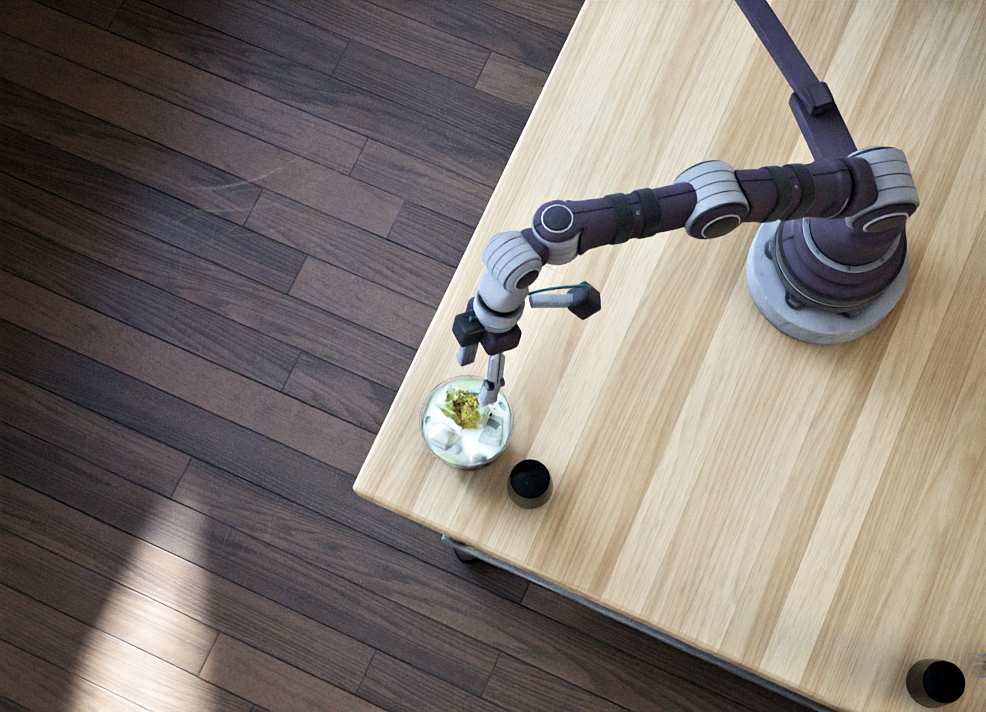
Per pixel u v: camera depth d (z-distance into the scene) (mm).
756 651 1481
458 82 2596
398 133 2575
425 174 2553
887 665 1471
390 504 1538
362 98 2596
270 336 2491
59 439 2462
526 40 2610
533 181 1622
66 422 2469
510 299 1231
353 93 2599
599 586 1505
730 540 1511
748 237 1594
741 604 1493
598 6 1673
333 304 2500
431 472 1544
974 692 1460
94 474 2443
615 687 2314
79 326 2511
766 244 1540
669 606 1496
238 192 2561
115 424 2464
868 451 1528
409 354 2471
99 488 2437
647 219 1217
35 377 2492
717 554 1508
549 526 1523
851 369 1551
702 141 1625
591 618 2344
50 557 2411
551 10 2622
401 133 2575
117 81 2627
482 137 2566
